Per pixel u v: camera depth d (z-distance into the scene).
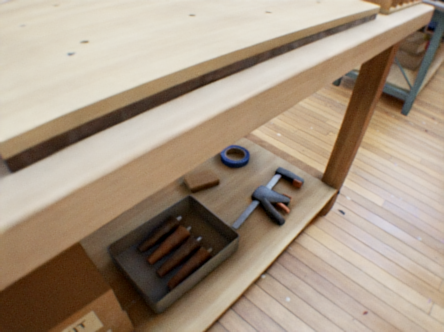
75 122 0.181
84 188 0.167
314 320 0.887
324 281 0.990
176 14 0.343
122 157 0.182
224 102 0.237
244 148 1.220
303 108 1.855
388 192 1.330
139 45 0.260
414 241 1.125
